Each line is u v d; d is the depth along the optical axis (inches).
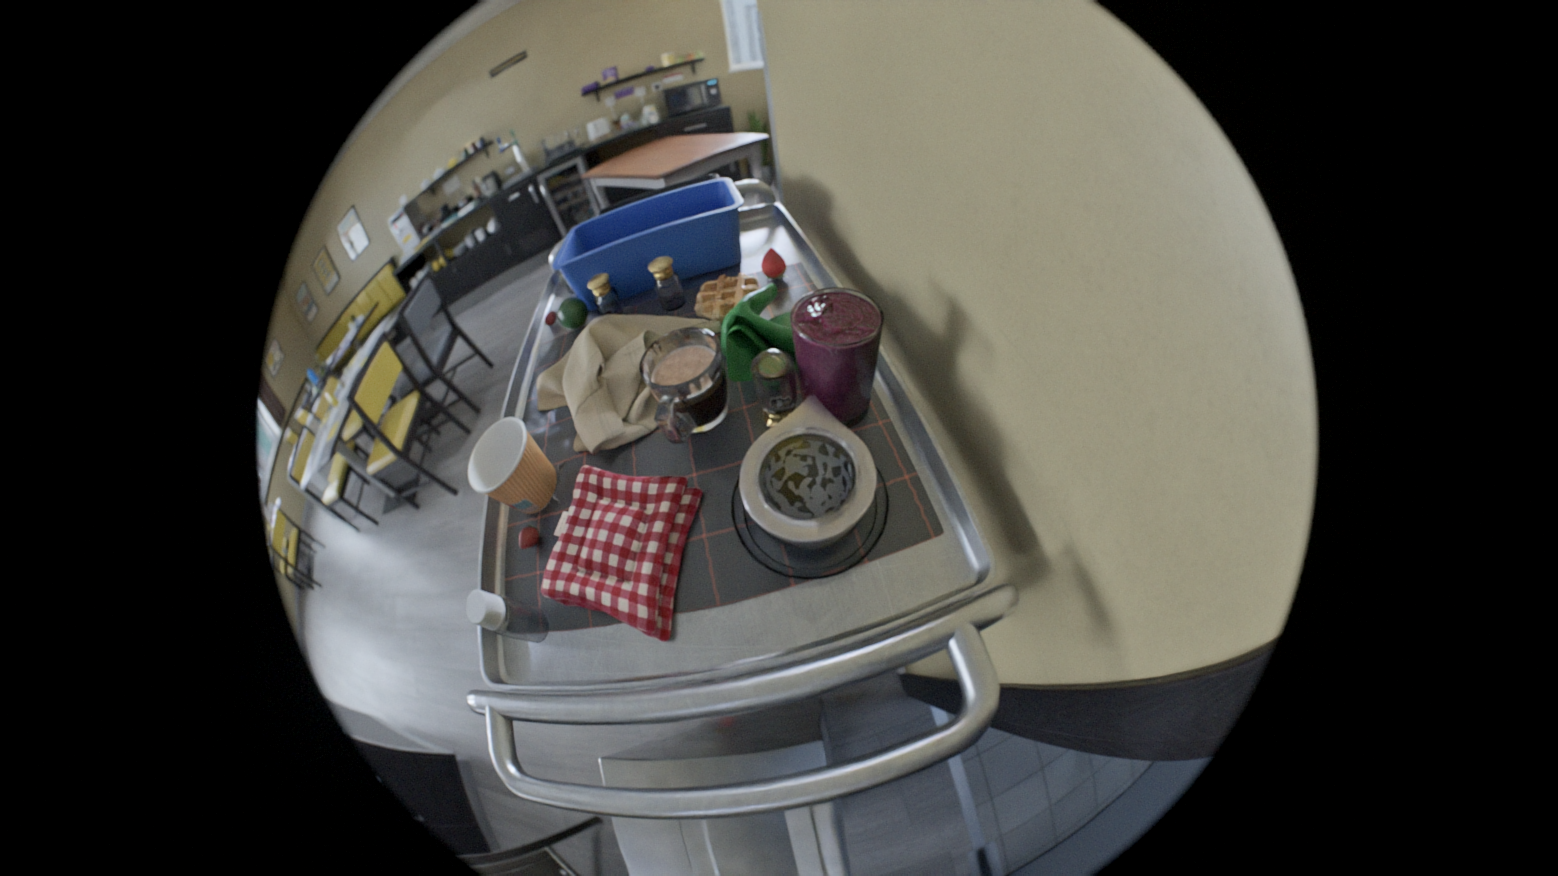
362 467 43.38
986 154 7.57
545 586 11.07
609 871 19.55
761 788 5.72
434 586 44.42
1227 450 3.29
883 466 13.80
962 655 7.21
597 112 82.13
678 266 21.07
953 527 12.23
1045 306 8.11
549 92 67.26
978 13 3.95
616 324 18.59
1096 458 7.56
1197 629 3.69
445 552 48.44
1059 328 7.85
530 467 12.36
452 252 88.08
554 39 49.58
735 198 19.44
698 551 12.51
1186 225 2.92
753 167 70.54
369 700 24.95
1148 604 5.62
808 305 12.21
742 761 14.11
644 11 53.77
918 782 28.35
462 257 85.43
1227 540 3.22
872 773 5.65
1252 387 2.43
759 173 72.04
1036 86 4.44
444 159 64.31
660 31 63.12
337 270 57.98
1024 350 9.62
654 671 10.31
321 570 42.13
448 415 57.54
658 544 11.90
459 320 98.35
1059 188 5.82
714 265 21.84
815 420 12.13
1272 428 1.98
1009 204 7.79
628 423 15.77
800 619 11.10
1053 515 9.81
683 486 13.21
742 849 10.54
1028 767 26.02
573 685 9.75
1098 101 3.19
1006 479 12.31
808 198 25.12
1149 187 3.37
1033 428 10.15
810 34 12.24
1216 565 3.47
